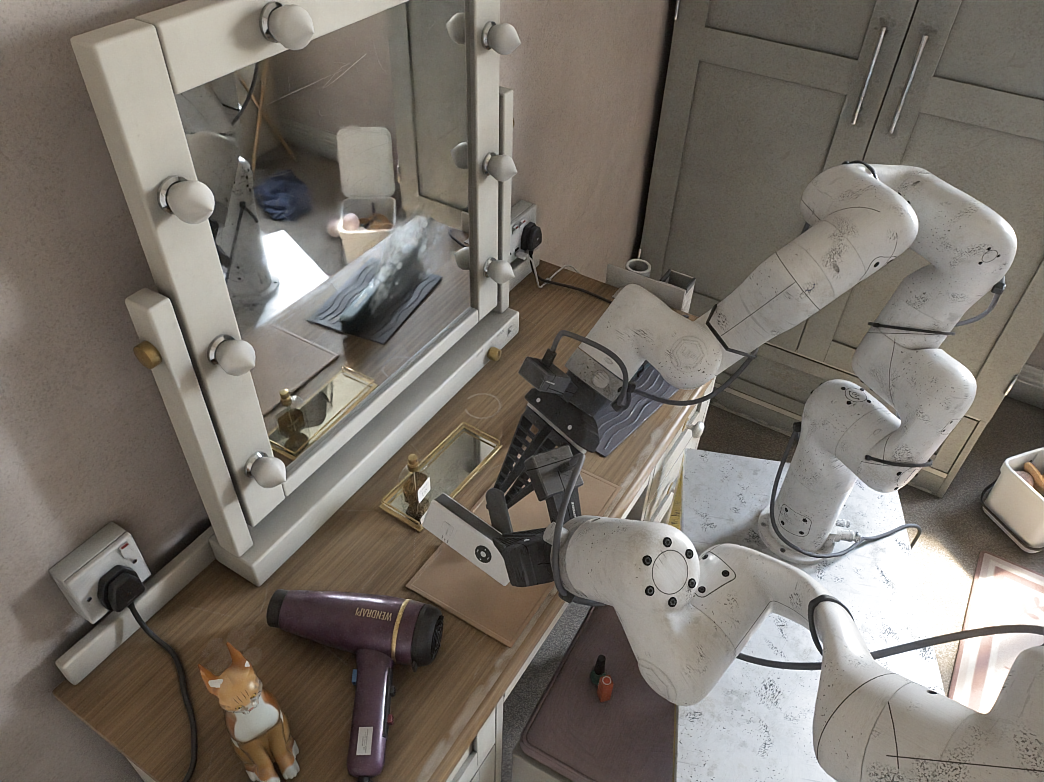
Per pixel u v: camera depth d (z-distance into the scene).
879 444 1.032
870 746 0.503
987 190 1.685
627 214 2.120
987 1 1.497
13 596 0.874
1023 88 1.546
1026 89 1.544
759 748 1.038
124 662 0.982
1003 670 1.825
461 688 0.970
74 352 0.823
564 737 1.227
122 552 0.937
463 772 1.048
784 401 2.307
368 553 1.112
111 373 0.873
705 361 0.883
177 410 0.862
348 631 0.955
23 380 0.785
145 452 0.960
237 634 1.015
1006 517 2.100
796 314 0.909
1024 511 2.039
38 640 0.928
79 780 1.084
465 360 1.349
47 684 0.967
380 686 0.927
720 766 1.020
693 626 0.627
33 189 0.722
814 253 0.878
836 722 0.522
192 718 0.924
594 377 0.909
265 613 1.038
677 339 0.894
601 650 1.334
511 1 1.268
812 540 1.237
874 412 1.063
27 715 0.958
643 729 1.243
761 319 0.962
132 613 0.975
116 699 0.947
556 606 1.064
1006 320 1.820
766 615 0.662
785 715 1.072
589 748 1.215
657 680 0.634
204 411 0.879
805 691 1.099
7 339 0.755
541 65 1.427
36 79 0.688
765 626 1.172
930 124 1.670
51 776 1.034
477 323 1.425
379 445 1.199
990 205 1.698
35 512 0.857
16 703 0.936
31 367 0.787
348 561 1.101
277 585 1.070
